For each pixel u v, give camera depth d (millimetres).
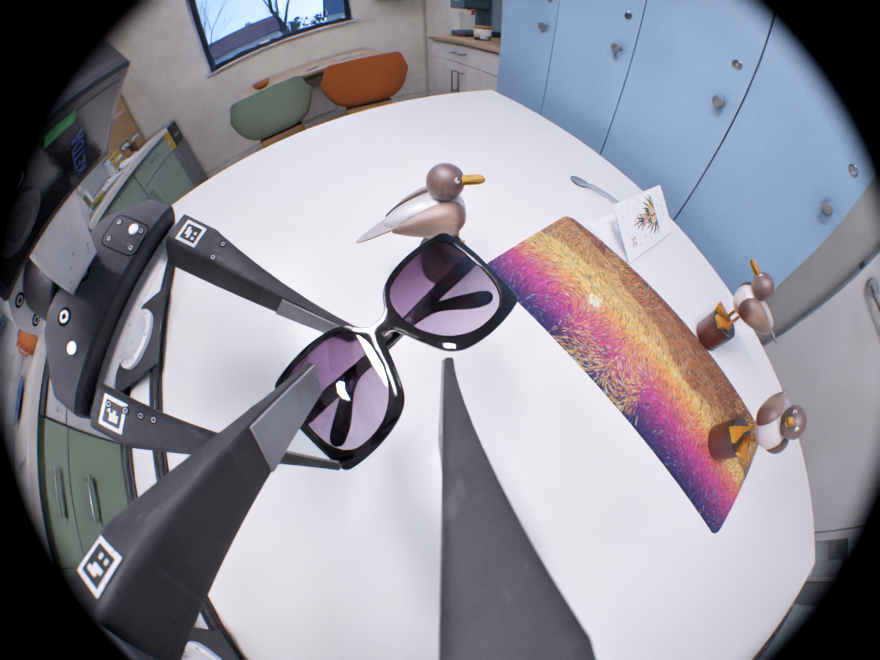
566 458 277
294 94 1137
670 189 501
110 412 50
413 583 219
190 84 1037
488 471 52
